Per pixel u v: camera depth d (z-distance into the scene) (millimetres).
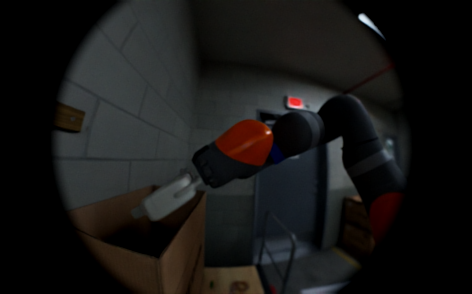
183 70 909
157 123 625
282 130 296
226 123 1410
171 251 133
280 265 1094
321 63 1365
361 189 228
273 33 1076
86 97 214
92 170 247
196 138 1340
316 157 1649
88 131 233
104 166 292
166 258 117
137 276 93
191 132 1345
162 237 390
